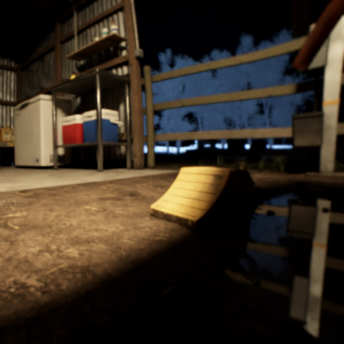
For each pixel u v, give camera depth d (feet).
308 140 3.854
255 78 107.559
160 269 0.828
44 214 1.795
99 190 3.038
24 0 9.105
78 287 0.743
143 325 0.524
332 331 0.429
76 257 0.990
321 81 4.365
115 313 0.583
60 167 9.910
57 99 8.547
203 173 1.488
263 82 101.325
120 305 0.621
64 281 0.779
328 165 3.810
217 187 1.319
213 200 1.274
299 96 91.228
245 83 116.037
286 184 2.847
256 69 102.961
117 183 3.744
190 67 7.088
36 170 7.927
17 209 1.970
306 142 3.883
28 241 1.195
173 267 0.828
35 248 1.099
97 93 6.269
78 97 9.394
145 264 0.886
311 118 3.789
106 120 6.711
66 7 9.337
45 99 8.245
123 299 0.649
